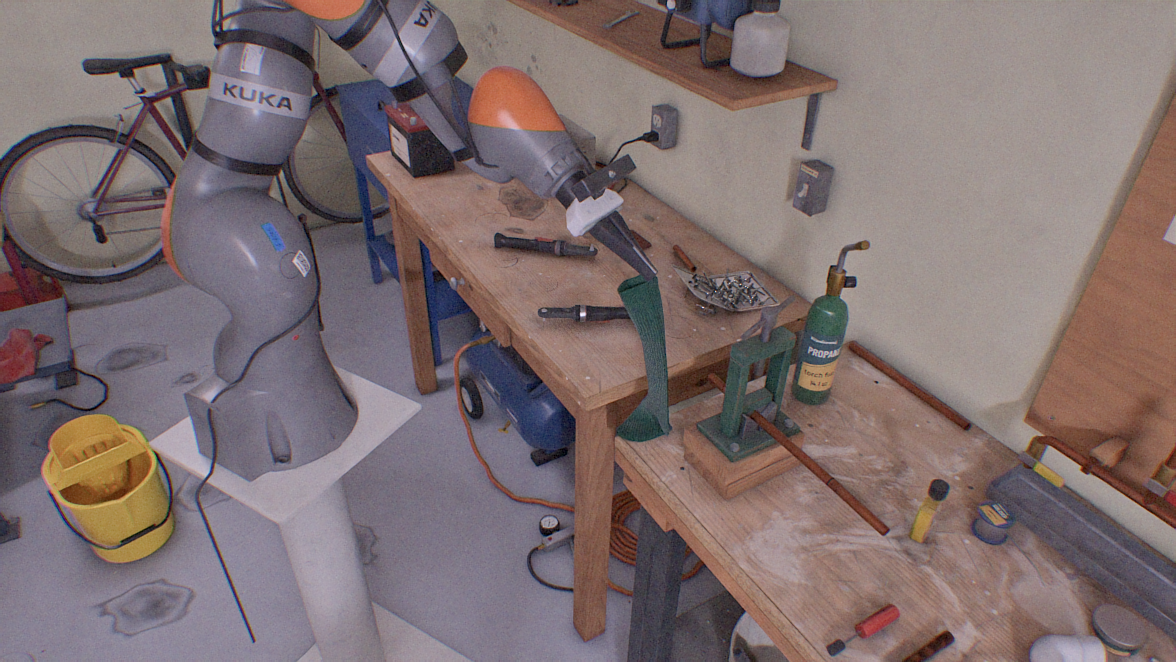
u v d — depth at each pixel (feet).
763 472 4.430
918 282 5.011
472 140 3.912
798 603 3.851
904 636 3.714
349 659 5.679
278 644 6.796
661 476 4.522
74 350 10.078
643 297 4.025
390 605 7.137
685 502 4.366
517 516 8.013
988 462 4.666
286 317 3.857
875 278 5.311
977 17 4.161
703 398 7.641
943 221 4.717
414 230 7.736
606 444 5.545
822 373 4.885
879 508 4.358
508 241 6.386
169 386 9.543
